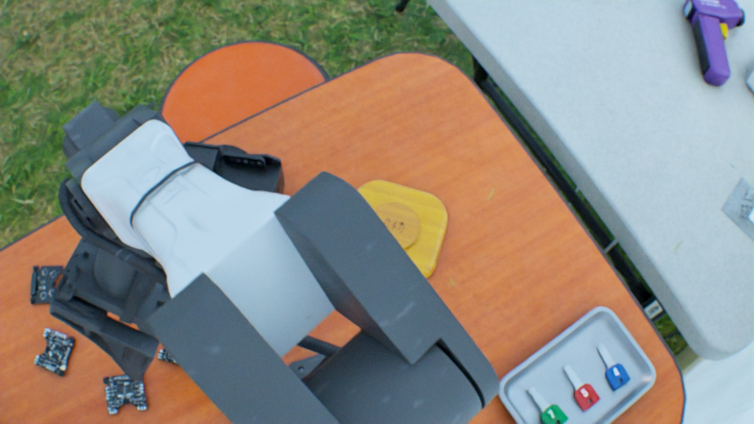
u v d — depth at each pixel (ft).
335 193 0.790
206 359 0.708
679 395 2.145
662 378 2.173
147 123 1.253
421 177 2.485
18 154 5.212
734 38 2.911
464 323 2.248
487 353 2.204
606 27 2.867
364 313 0.804
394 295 0.798
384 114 2.599
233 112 3.669
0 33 5.825
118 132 1.296
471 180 2.487
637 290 3.217
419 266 2.289
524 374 2.152
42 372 2.093
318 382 0.843
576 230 2.414
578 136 2.595
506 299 2.290
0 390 2.048
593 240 2.405
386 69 2.696
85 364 2.119
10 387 2.057
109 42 5.742
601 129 2.615
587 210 3.669
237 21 5.884
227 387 0.715
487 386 0.854
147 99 5.483
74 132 1.512
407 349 0.802
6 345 2.123
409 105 2.622
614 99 2.686
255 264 0.823
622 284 2.329
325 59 5.713
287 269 0.856
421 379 0.816
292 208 0.796
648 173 2.536
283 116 2.580
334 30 5.861
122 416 2.050
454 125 2.590
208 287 0.742
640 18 2.911
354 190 0.792
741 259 2.385
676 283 2.333
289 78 3.784
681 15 2.946
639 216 2.450
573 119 2.629
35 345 2.134
